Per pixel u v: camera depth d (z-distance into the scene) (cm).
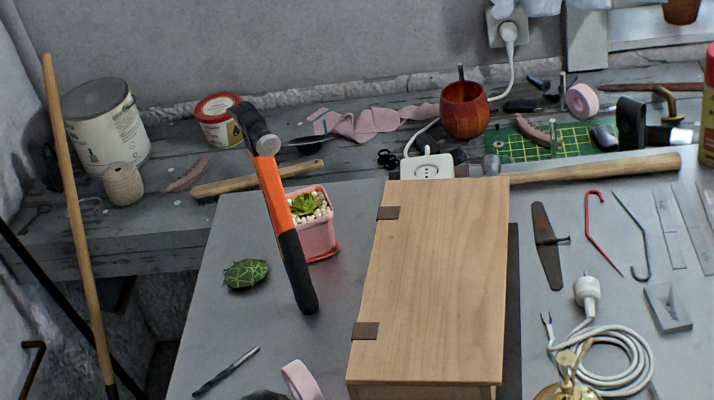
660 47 177.5
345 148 175.6
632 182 130.9
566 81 180.1
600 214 126.7
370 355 101.9
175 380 116.3
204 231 164.0
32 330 181.9
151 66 187.8
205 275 132.0
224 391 113.4
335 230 134.8
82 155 179.7
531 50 180.0
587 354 107.3
